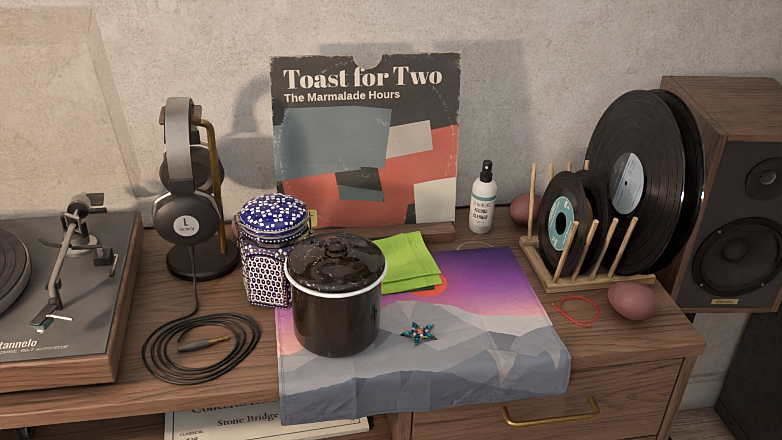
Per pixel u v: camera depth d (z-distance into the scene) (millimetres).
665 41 1343
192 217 1058
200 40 1189
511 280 1199
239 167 1326
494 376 1031
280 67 1146
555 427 1136
